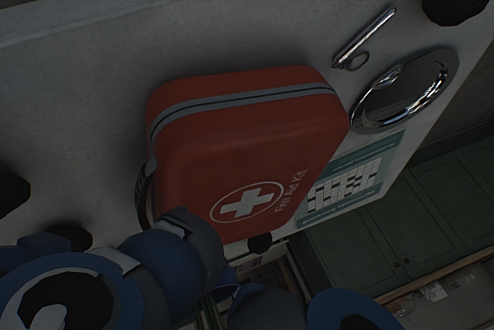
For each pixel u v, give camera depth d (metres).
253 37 0.316
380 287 2.318
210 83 0.310
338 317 0.064
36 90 0.276
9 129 0.296
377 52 0.402
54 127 0.313
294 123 0.304
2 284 0.063
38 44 0.247
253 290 0.069
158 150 0.292
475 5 0.330
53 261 0.070
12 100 0.275
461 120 2.803
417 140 0.671
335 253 2.449
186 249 0.087
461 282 2.867
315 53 0.364
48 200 0.394
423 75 0.480
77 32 0.251
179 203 0.336
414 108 0.542
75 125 0.320
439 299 2.807
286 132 0.303
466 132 2.992
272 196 0.403
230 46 0.314
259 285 0.070
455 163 2.779
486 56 2.109
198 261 0.089
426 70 0.472
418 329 2.703
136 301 0.068
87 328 0.060
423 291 2.542
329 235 2.516
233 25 0.297
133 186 0.435
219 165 0.305
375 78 0.444
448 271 2.317
